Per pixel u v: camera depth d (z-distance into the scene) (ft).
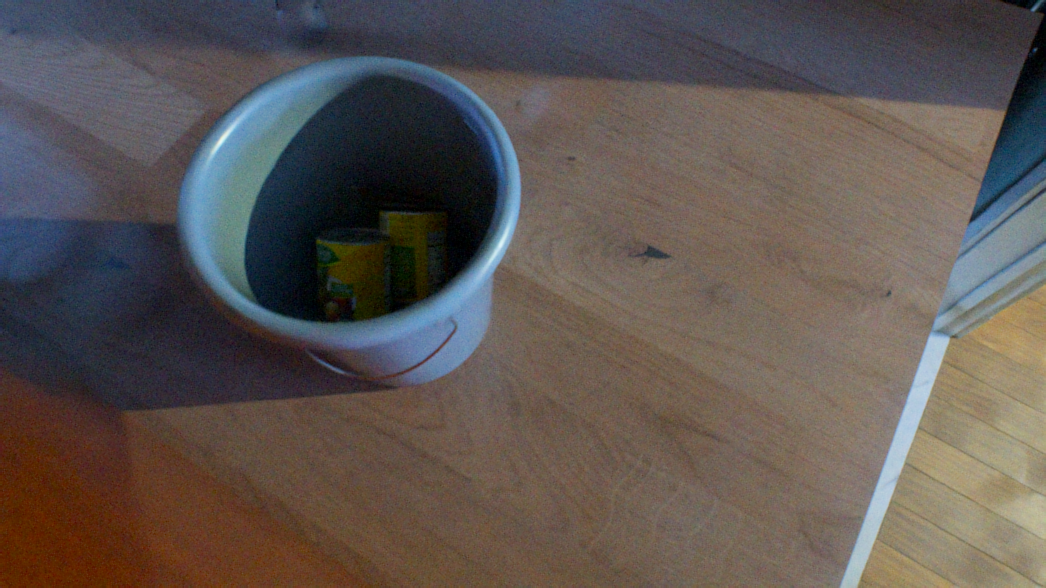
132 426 2.223
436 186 2.396
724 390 2.457
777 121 2.993
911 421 5.183
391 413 2.411
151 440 2.197
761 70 3.121
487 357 2.504
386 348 1.890
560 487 2.303
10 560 0.754
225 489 2.203
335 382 2.460
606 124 2.983
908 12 3.294
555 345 2.527
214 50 3.151
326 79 1.972
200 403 2.423
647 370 2.487
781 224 2.764
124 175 2.845
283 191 2.166
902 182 2.857
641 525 2.253
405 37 3.194
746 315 2.587
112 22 3.227
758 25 3.243
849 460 2.351
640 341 2.537
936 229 2.759
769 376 2.482
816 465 2.343
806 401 2.442
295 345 1.615
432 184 2.396
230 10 3.263
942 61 3.157
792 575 2.190
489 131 1.866
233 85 3.060
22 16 3.230
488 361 2.497
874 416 2.420
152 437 2.277
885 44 3.199
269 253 2.156
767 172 2.875
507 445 2.363
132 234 2.722
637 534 2.241
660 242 2.724
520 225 2.755
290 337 1.600
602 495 2.293
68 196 2.798
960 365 5.381
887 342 2.543
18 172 2.848
